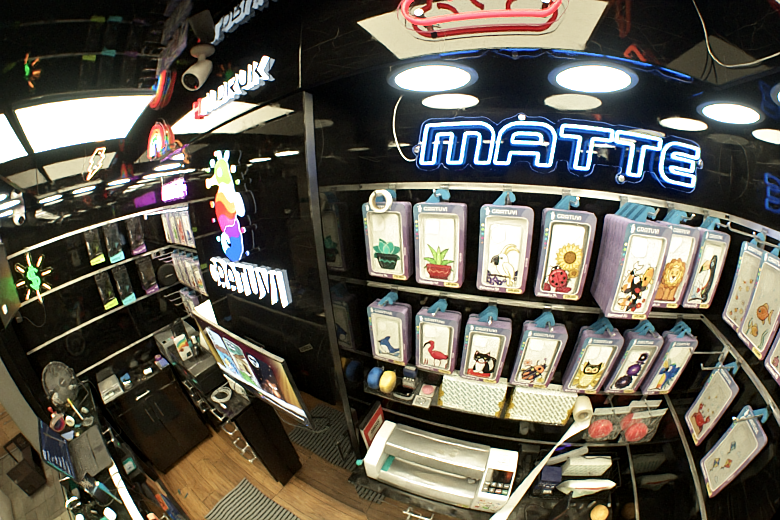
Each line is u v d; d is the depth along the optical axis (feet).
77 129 1.552
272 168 1.808
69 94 0.906
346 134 2.017
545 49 0.864
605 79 0.965
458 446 2.330
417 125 1.921
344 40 1.273
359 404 2.636
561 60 0.932
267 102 1.686
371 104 2.022
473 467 2.034
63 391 1.703
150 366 4.117
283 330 2.340
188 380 3.906
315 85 1.500
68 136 1.542
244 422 3.467
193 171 2.384
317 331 2.104
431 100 1.807
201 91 2.004
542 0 0.701
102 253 3.199
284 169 1.757
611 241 1.302
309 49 1.386
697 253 0.995
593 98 1.259
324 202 1.870
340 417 2.430
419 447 2.382
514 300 1.984
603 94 1.208
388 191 2.035
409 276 2.205
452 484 2.154
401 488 2.267
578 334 1.785
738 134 0.527
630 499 1.046
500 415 2.355
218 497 3.444
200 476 3.842
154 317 4.559
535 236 1.774
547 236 1.555
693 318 1.172
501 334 1.887
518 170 1.696
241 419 3.417
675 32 0.409
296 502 3.789
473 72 1.299
